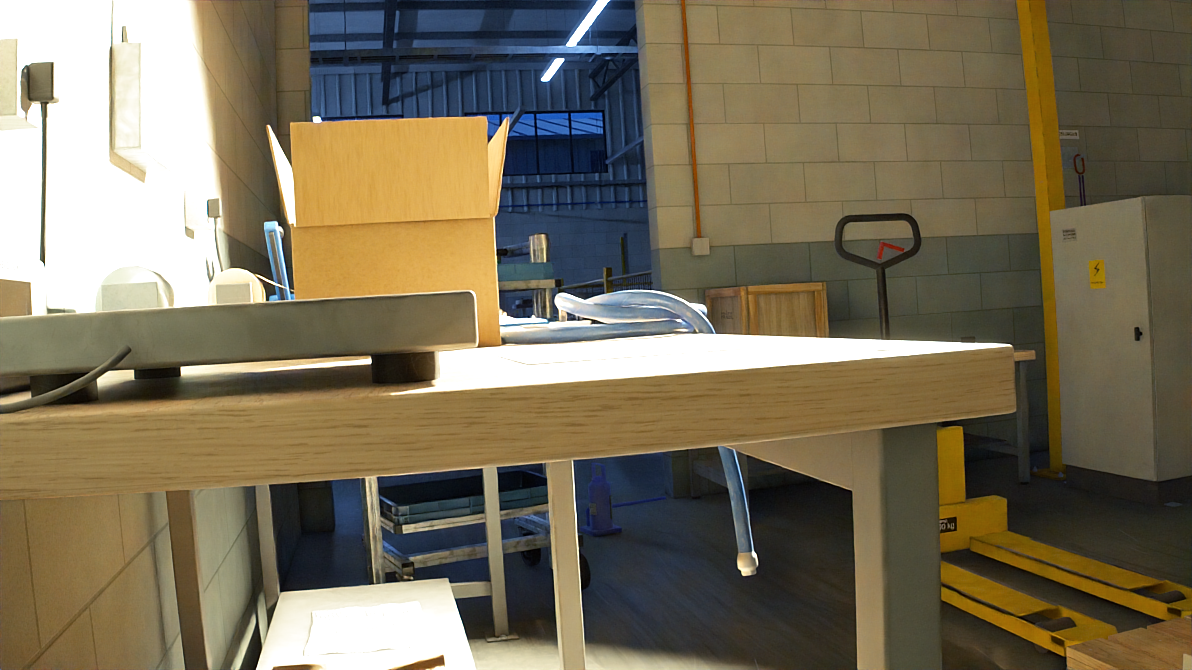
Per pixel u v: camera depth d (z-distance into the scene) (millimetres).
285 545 3653
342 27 13385
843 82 5020
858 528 597
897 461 570
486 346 1092
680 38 4828
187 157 2103
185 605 1551
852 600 2951
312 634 2320
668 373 517
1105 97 5403
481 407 492
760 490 4829
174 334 515
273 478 469
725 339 896
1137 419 3809
